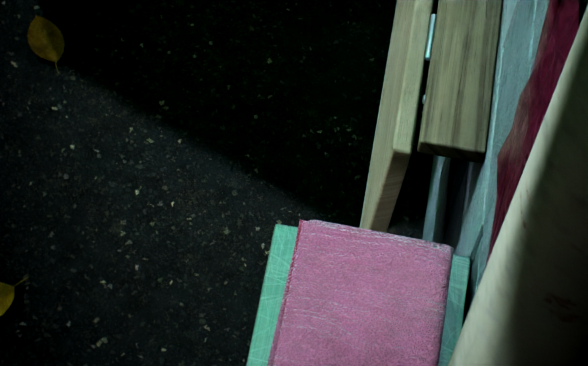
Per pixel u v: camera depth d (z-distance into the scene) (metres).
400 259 1.302
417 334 1.262
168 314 2.150
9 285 2.135
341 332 1.257
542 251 0.349
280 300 1.336
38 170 2.255
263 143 2.331
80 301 2.145
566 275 0.349
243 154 2.315
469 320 0.424
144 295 2.162
